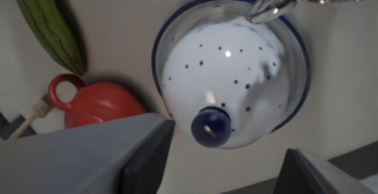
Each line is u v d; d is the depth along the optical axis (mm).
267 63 222
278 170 347
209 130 206
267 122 230
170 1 284
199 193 398
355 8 241
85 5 308
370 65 260
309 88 265
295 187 53
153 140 52
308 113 302
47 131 419
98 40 324
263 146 336
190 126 235
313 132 311
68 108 313
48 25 292
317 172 50
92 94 310
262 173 355
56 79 322
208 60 220
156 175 57
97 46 328
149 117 64
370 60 258
